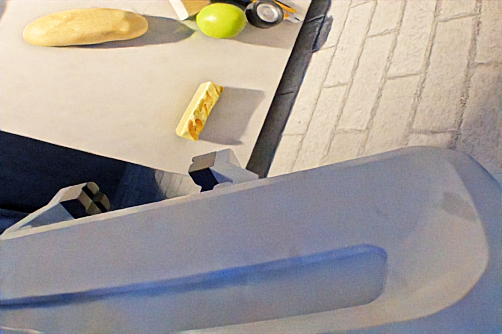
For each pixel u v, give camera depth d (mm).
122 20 504
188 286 78
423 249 64
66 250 100
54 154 1346
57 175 1358
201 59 609
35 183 1323
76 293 83
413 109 498
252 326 61
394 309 53
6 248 110
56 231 111
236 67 640
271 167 711
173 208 104
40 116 506
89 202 158
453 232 63
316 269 72
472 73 439
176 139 604
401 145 495
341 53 666
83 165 1399
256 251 79
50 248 103
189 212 100
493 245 54
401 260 65
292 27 685
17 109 490
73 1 505
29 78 492
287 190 96
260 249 79
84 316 77
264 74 667
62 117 520
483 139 403
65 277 89
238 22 562
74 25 473
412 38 539
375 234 73
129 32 520
